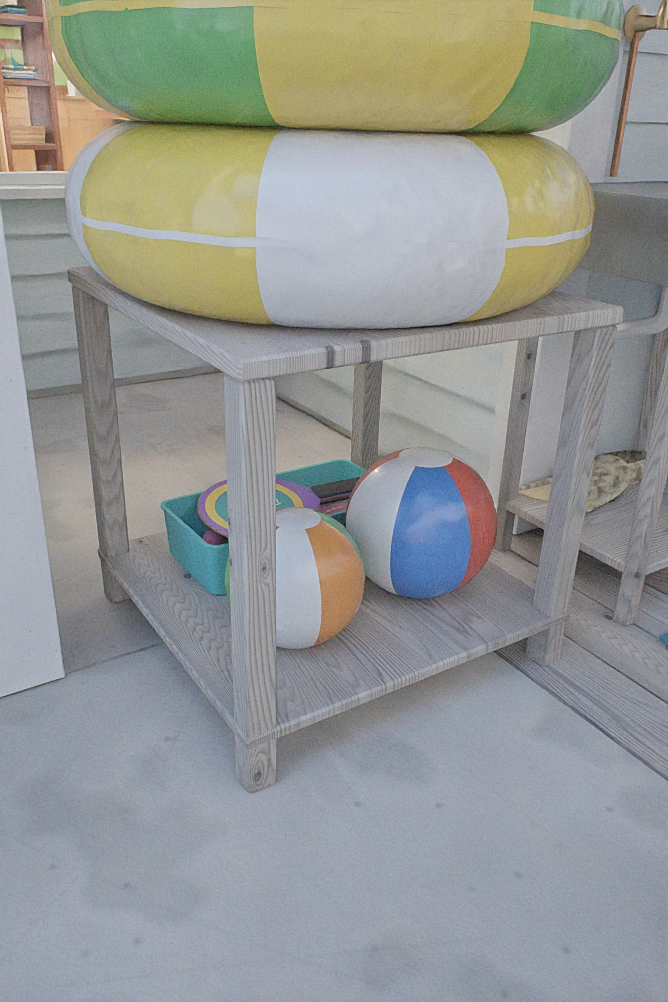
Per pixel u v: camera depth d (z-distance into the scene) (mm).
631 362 1829
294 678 1176
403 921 941
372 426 1701
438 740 1216
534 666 1385
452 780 1143
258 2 763
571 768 1171
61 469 2076
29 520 1184
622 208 1322
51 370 2560
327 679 1176
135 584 1395
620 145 1520
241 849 1026
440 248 870
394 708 1278
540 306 1134
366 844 1039
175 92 855
